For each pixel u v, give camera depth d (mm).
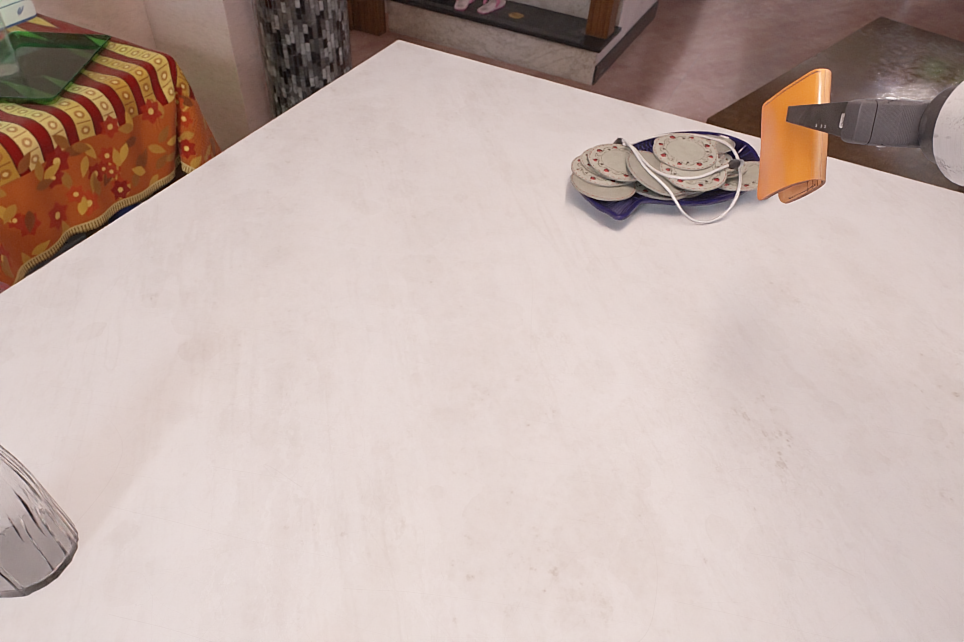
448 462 707
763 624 603
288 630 579
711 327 871
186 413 734
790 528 672
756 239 1011
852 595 626
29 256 1327
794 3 3818
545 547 645
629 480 702
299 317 846
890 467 730
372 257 936
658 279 934
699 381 804
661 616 604
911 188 1134
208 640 570
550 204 1048
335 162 1102
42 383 753
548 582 621
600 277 930
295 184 1052
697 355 834
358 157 1116
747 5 3757
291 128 1171
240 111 2149
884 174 1162
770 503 691
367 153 1126
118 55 1465
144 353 792
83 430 712
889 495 705
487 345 829
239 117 2168
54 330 810
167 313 840
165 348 799
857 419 775
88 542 626
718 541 658
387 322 848
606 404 772
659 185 1007
